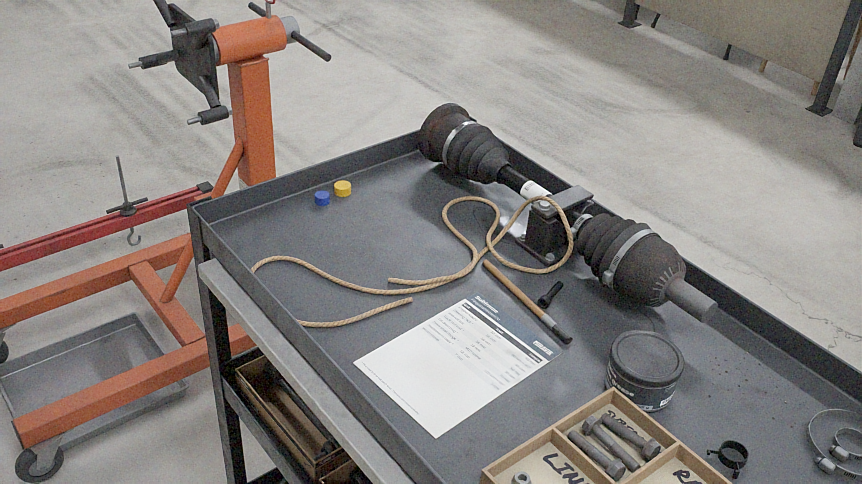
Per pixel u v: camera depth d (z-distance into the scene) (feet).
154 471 6.149
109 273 7.011
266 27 5.974
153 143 9.806
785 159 10.276
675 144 10.431
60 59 11.421
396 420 3.064
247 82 6.074
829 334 7.743
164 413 6.589
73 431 6.394
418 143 4.342
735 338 3.514
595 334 3.489
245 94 6.115
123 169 9.333
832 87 11.110
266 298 3.436
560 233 3.839
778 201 9.509
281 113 10.539
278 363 3.340
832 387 3.314
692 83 11.851
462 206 4.189
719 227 9.035
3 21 12.313
